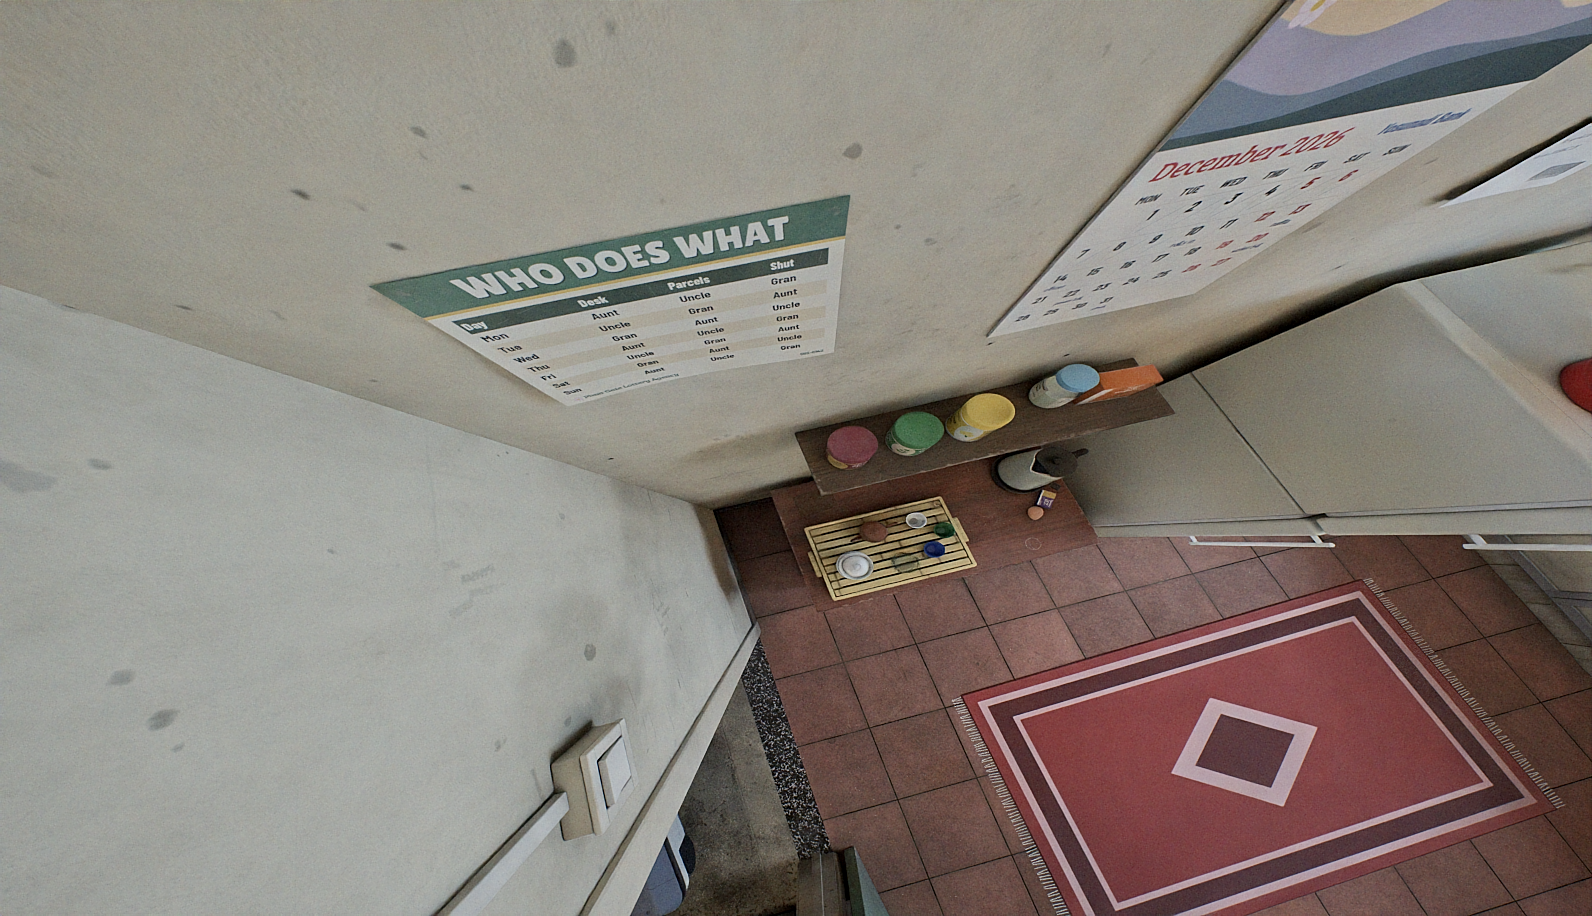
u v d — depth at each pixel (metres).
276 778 0.221
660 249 0.269
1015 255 0.374
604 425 0.544
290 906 0.209
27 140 0.150
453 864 0.286
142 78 0.142
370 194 0.196
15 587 0.171
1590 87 0.329
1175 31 0.208
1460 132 0.348
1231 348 0.978
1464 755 1.473
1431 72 0.269
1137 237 0.385
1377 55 0.246
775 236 0.281
